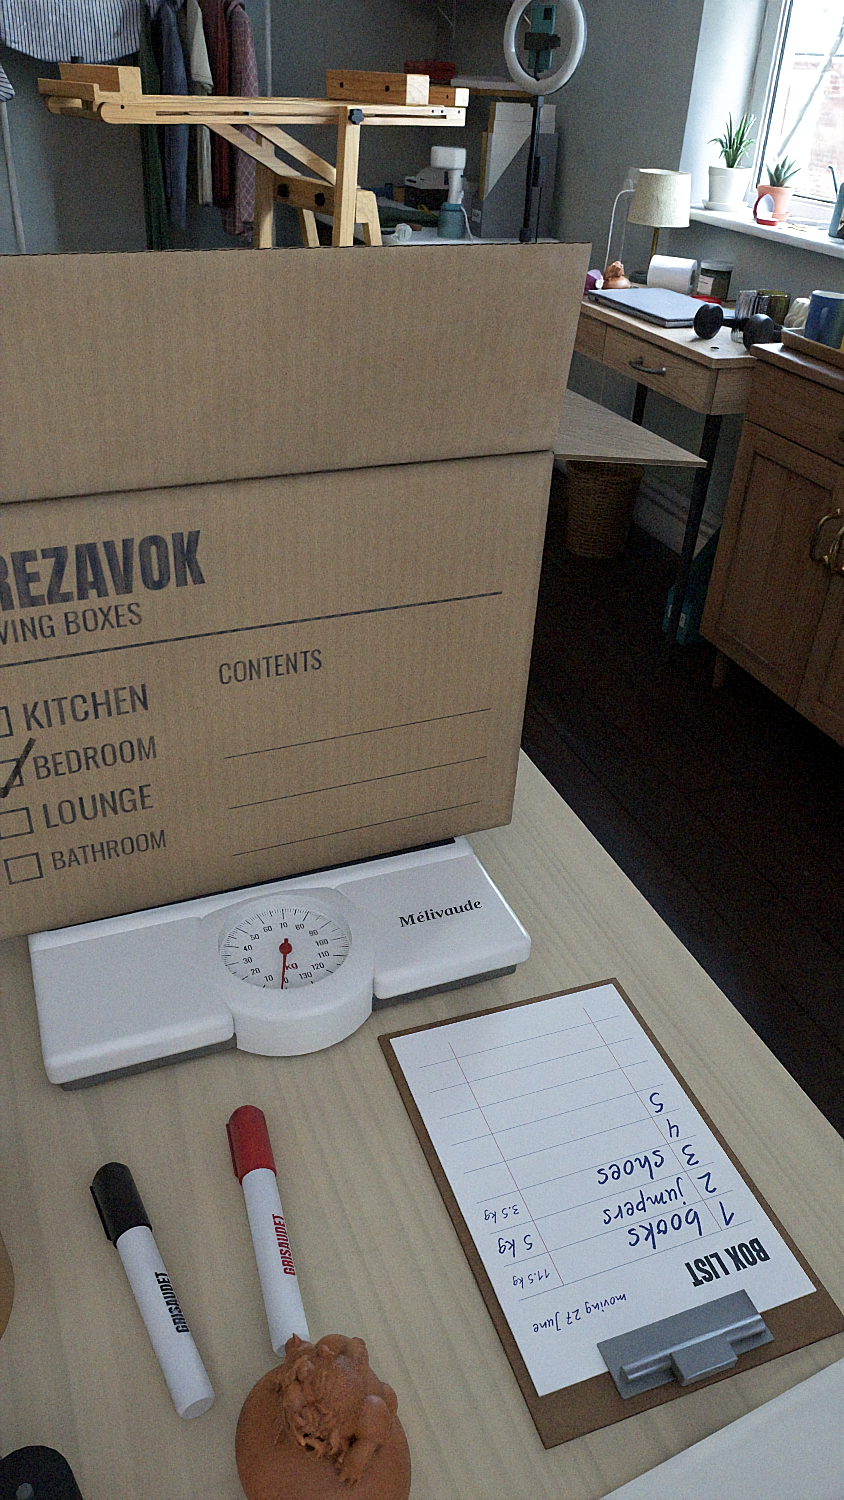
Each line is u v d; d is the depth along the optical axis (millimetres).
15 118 3672
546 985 657
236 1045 596
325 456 516
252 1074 590
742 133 2670
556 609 2779
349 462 523
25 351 430
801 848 1971
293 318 464
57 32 3288
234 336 459
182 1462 423
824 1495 411
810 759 2229
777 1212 531
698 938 1756
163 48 3385
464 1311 482
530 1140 557
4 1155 539
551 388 540
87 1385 447
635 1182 538
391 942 627
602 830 1992
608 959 678
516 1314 478
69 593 508
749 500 2168
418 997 633
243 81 3429
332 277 458
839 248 2297
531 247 485
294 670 583
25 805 562
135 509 498
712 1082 599
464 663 626
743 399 2205
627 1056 607
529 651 641
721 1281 495
